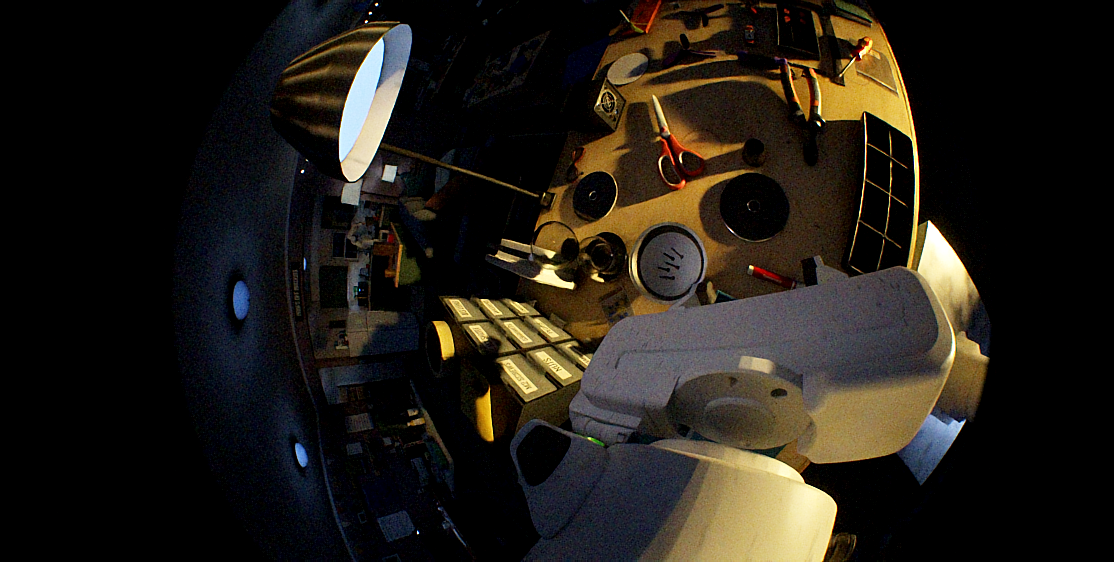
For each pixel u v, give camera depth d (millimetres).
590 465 58
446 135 2760
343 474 1819
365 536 1224
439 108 2454
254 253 741
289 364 1553
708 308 126
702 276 296
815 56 138
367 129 82
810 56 147
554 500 53
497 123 2291
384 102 81
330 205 2873
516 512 1353
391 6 883
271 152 629
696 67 293
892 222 129
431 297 3389
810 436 53
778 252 255
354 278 4050
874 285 53
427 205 1579
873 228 146
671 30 304
